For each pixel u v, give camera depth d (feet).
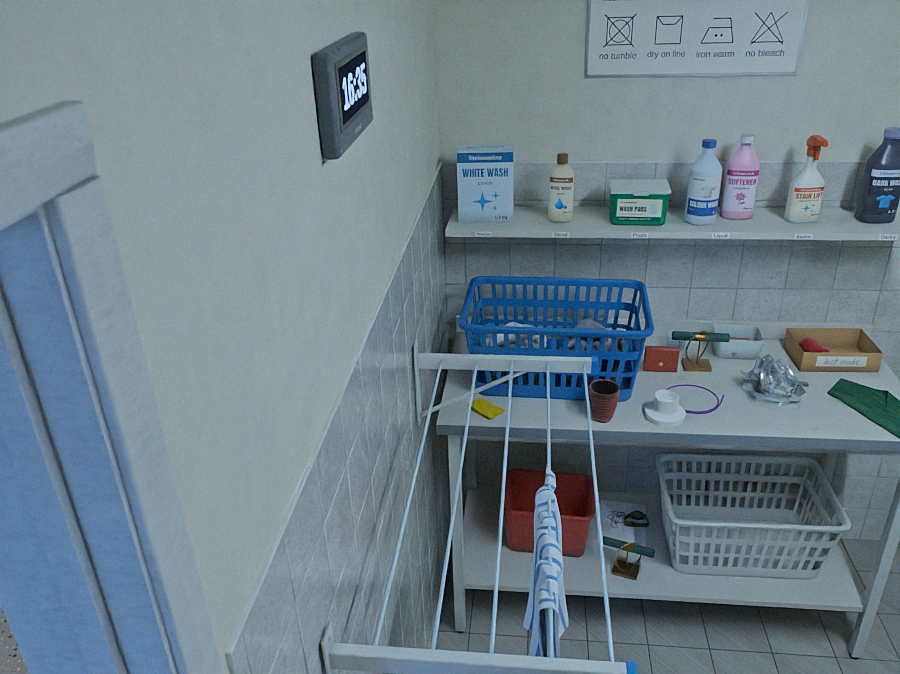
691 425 7.195
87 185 1.700
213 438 2.525
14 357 1.758
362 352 4.596
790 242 8.213
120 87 1.916
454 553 8.238
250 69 2.774
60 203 1.625
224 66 2.545
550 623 3.979
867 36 7.238
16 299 1.717
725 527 7.994
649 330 7.082
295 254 3.343
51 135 1.570
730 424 7.189
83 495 1.973
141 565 2.071
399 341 5.857
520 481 9.242
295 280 3.352
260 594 2.936
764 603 8.162
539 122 7.939
